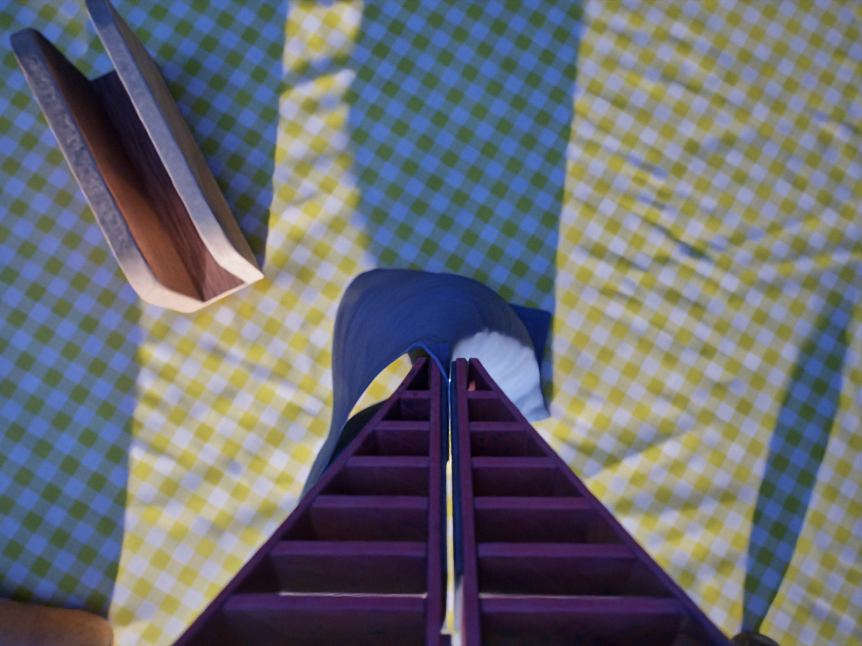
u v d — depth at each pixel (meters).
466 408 0.108
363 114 0.461
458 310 0.175
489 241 0.459
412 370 0.117
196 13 0.459
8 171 0.440
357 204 0.455
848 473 0.461
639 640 0.083
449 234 0.457
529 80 0.472
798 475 0.459
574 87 0.474
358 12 0.468
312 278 0.448
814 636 0.449
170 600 0.422
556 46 0.476
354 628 0.082
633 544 0.086
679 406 0.457
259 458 0.434
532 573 0.088
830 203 0.479
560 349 0.455
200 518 0.428
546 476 0.099
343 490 0.101
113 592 0.420
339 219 0.453
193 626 0.077
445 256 0.456
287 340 0.442
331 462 0.297
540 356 0.452
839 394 0.466
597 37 0.479
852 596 0.453
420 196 0.458
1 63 0.446
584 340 0.457
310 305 0.446
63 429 0.427
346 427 0.355
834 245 0.476
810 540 0.455
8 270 0.434
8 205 0.438
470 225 0.459
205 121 0.453
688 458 0.454
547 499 0.092
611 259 0.464
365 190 0.456
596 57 0.477
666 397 0.457
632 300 0.462
